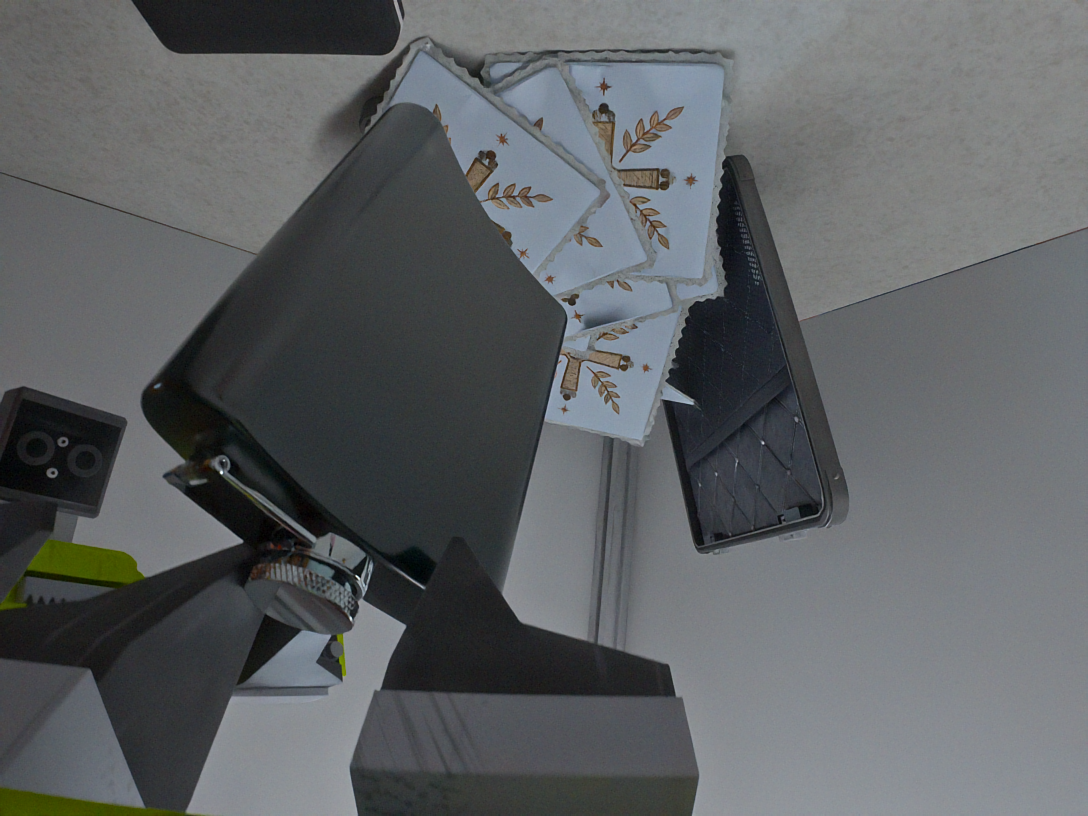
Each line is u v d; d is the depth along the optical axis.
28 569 0.172
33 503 0.112
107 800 0.076
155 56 0.445
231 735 0.637
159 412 0.103
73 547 0.186
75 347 0.626
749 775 0.673
